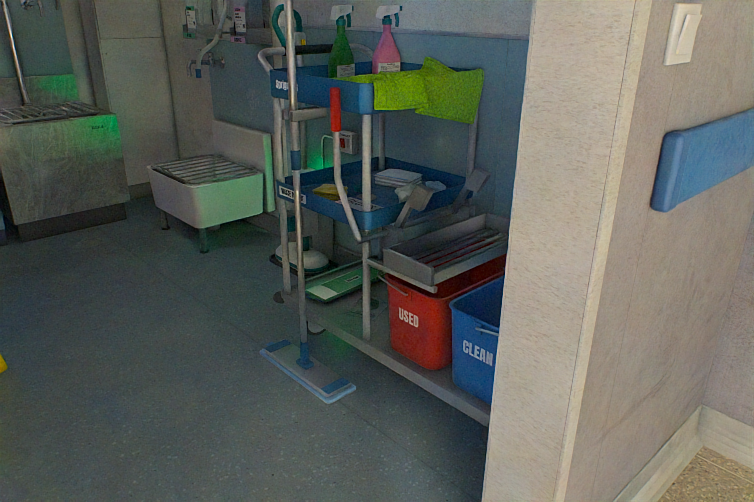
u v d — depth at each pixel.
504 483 1.205
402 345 1.808
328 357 2.136
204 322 2.364
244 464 1.640
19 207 3.022
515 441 1.151
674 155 0.960
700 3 0.919
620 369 1.166
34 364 2.084
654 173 0.993
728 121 1.083
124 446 1.703
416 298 1.689
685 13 0.872
